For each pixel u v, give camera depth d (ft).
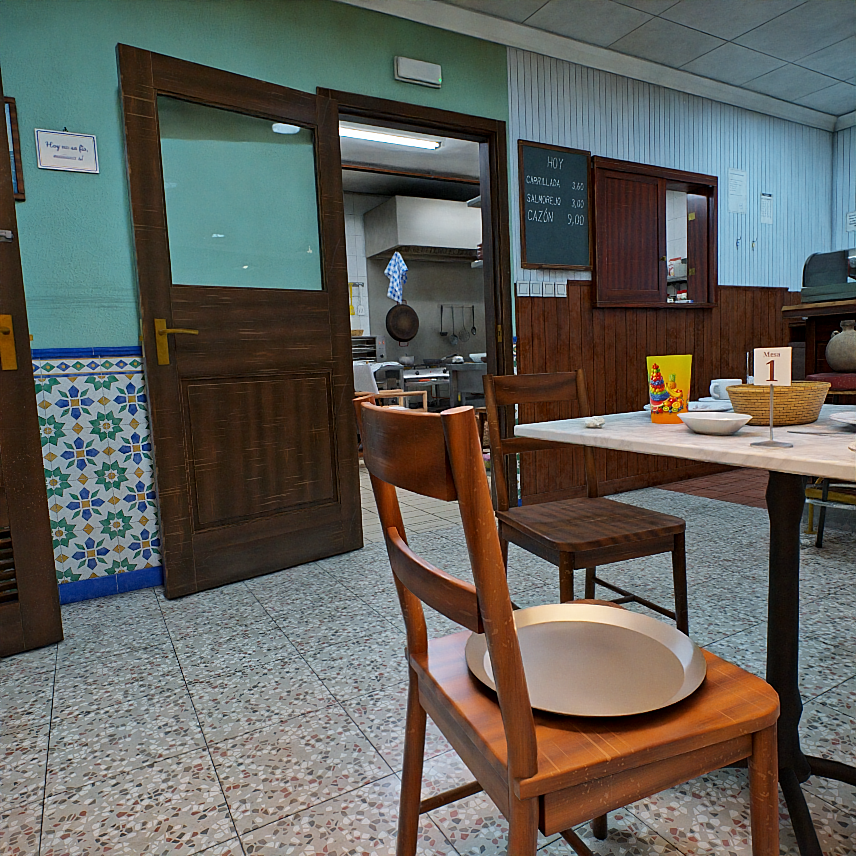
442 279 22.087
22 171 7.305
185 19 8.096
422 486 2.050
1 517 6.291
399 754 4.537
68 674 5.980
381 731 4.833
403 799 3.043
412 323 21.421
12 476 6.333
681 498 11.978
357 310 20.576
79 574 7.934
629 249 12.263
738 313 14.235
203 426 7.969
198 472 7.958
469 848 3.628
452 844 3.665
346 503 9.398
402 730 4.834
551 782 2.067
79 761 4.611
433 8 9.704
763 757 2.445
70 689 5.690
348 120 9.747
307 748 4.657
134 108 7.234
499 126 10.584
